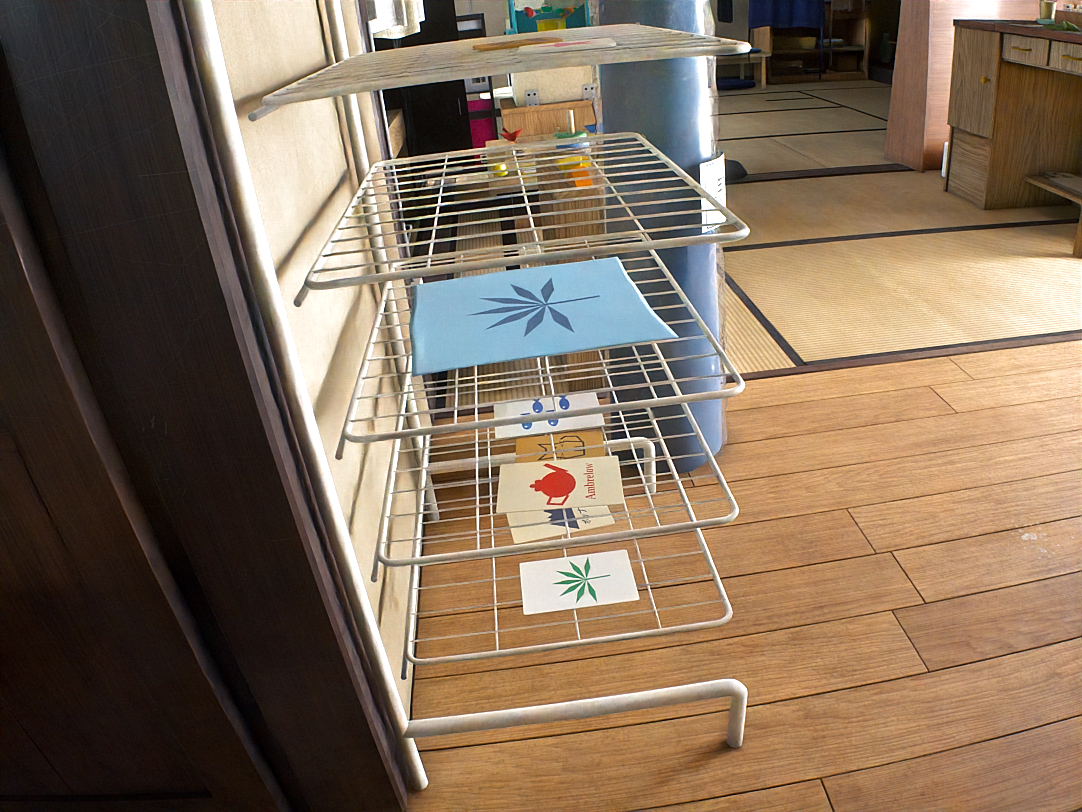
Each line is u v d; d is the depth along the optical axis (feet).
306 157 2.921
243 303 2.004
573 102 9.574
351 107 3.590
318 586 2.419
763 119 16.522
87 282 1.848
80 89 1.611
